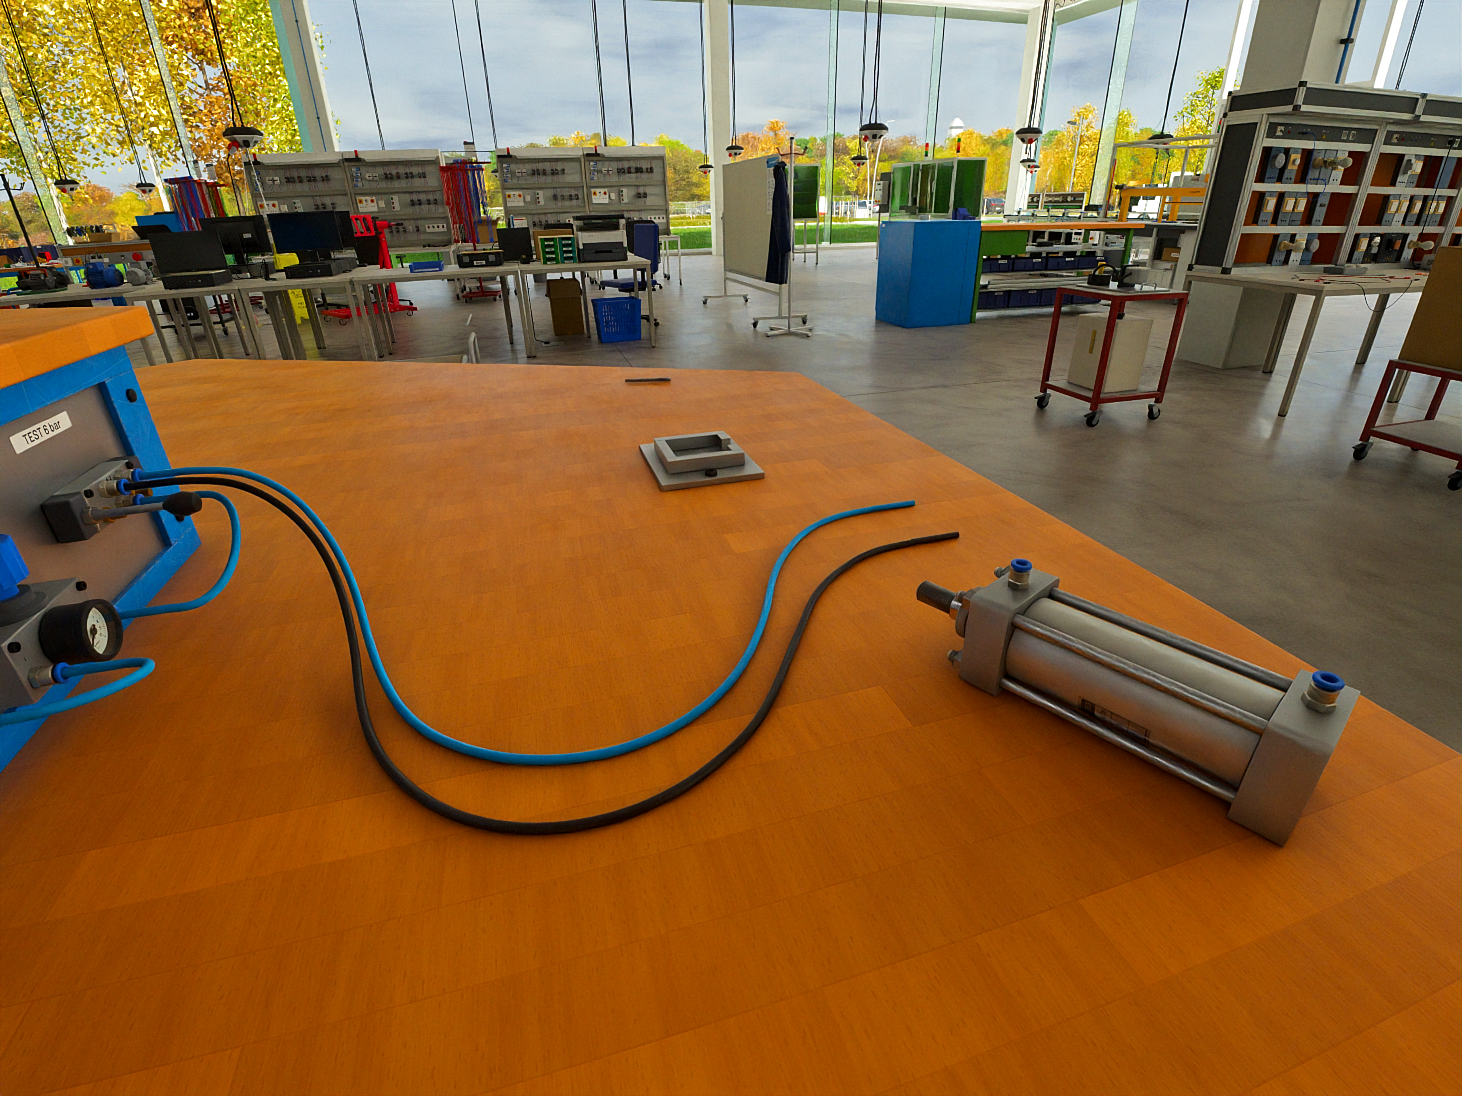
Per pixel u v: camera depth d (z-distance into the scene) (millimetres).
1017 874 315
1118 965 274
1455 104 3886
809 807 355
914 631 498
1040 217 13434
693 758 388
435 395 1174
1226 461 3288
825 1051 250
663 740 402
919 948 285
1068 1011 259
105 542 520
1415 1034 243
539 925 298
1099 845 328
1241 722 322
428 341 6889
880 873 318
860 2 17442
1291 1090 230
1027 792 359
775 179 6186
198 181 8498
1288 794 310
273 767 386
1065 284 7316
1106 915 295
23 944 287
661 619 520
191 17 37488
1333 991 260
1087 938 286
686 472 781
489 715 425
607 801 361
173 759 392
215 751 398
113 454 546
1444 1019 247
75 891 312
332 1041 254
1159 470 3194
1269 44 4364
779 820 347
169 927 296
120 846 336
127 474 513
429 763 388
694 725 413
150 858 330
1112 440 3602
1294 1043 244
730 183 8005
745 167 7430
